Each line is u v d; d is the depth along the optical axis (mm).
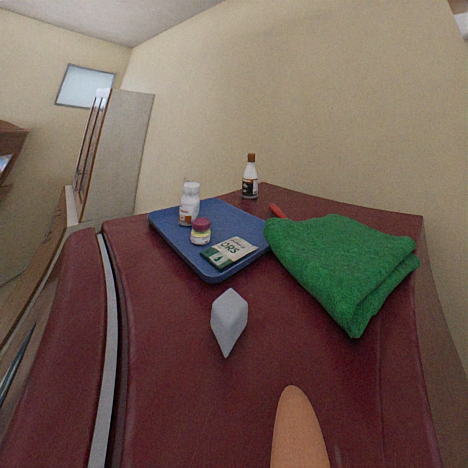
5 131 1576
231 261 283
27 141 1781
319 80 853
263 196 608
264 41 1169
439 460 148
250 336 182
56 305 215
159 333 184
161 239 331
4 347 870
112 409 166
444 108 542
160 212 417
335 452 143
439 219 429
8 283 1491
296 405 130
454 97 536
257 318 197
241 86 1145
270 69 1055
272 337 181
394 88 657
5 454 159
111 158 1417
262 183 730
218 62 1385
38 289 926
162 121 1589
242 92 1120
